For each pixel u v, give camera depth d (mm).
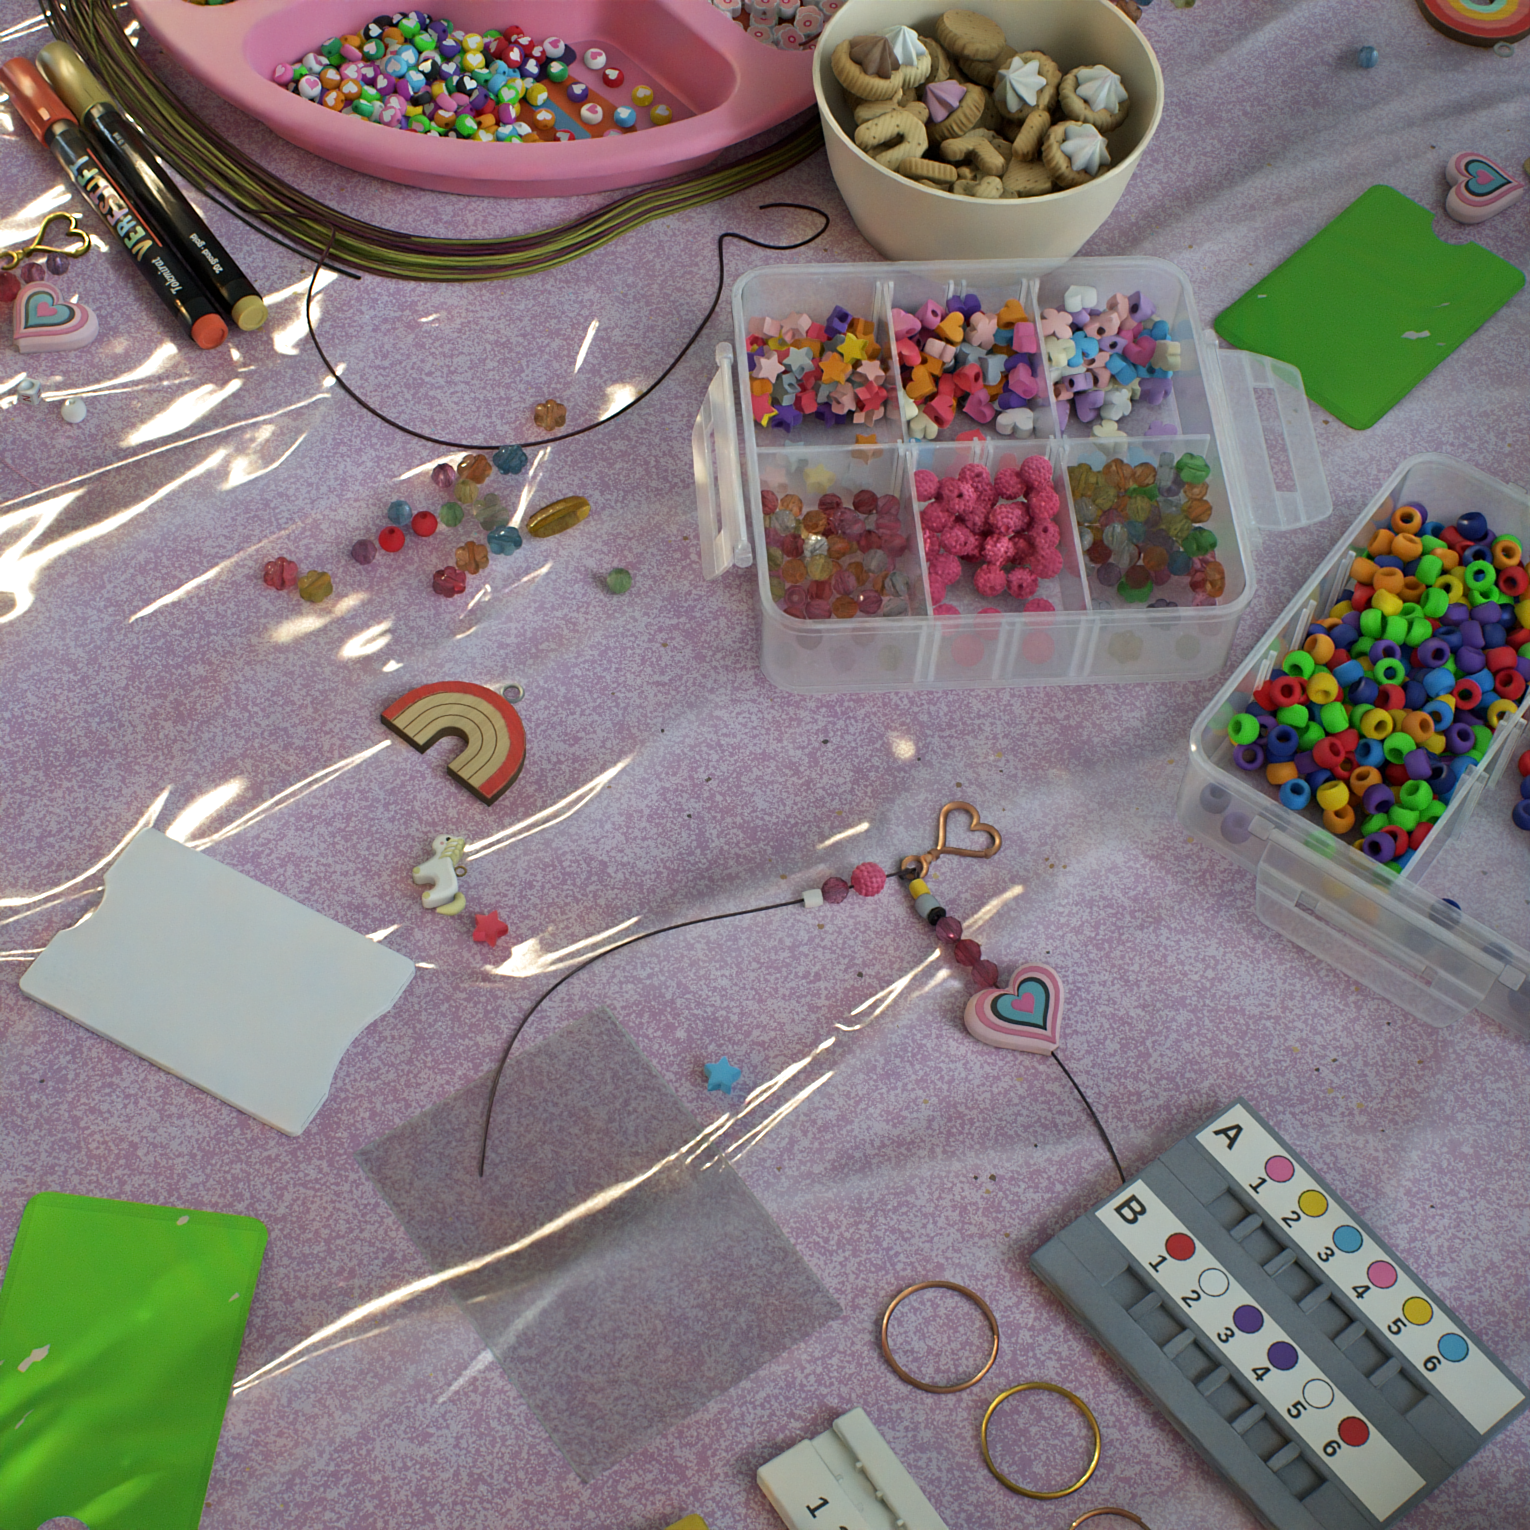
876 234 925
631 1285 734
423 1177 749
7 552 859
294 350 909
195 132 952
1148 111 918
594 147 923
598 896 799
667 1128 760
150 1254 733
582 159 920
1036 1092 771
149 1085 761
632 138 926
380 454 886
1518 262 953
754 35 989
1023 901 804
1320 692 824
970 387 889
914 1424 716
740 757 828
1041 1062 776
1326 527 885
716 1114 763
